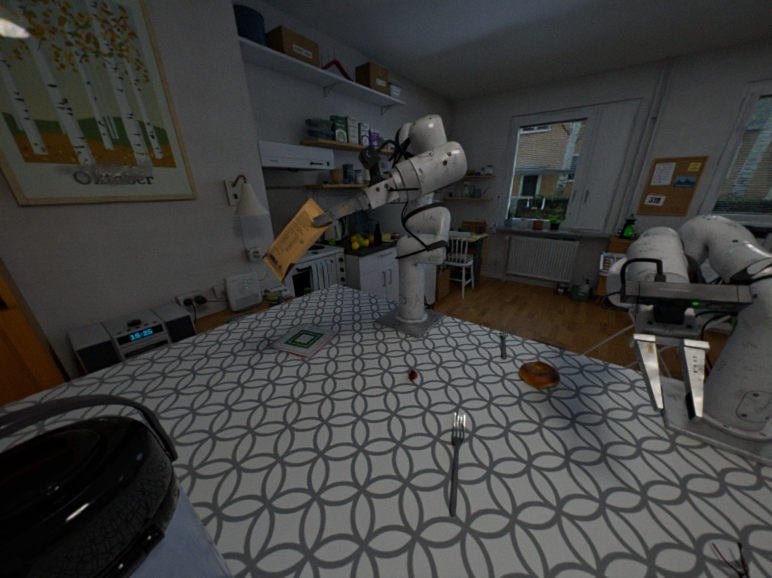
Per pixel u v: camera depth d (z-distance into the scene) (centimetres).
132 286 115.5
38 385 80.4
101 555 16.9
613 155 303.2
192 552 23.8
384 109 279.9
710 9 186.7
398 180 51.4
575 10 185.8
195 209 127.7
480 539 39.6
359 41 221.7
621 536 39.7
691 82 254.7
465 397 66.2
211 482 47.8
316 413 62.1
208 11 116.2
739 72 237.6
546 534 40.1
